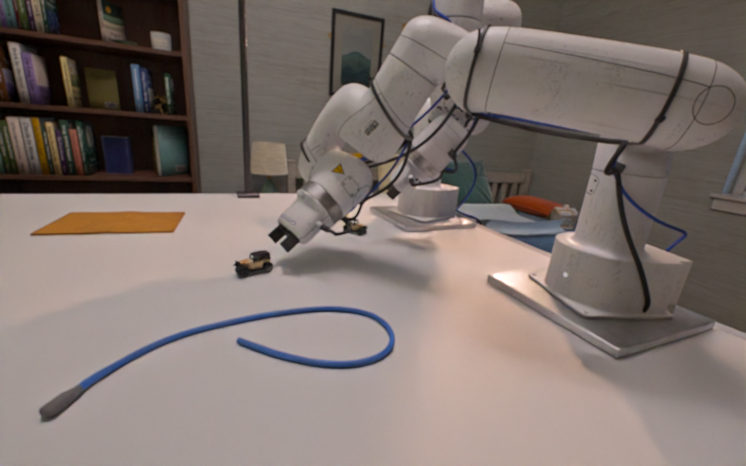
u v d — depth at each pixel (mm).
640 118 312
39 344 319
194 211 796
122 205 797
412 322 407
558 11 2601
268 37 1958
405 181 639
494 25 633
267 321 385
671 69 297
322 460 231
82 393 269
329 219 512
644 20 2107
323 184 509
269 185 1982
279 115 2106
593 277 430
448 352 357
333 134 523
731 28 1749
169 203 848
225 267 514
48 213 696
